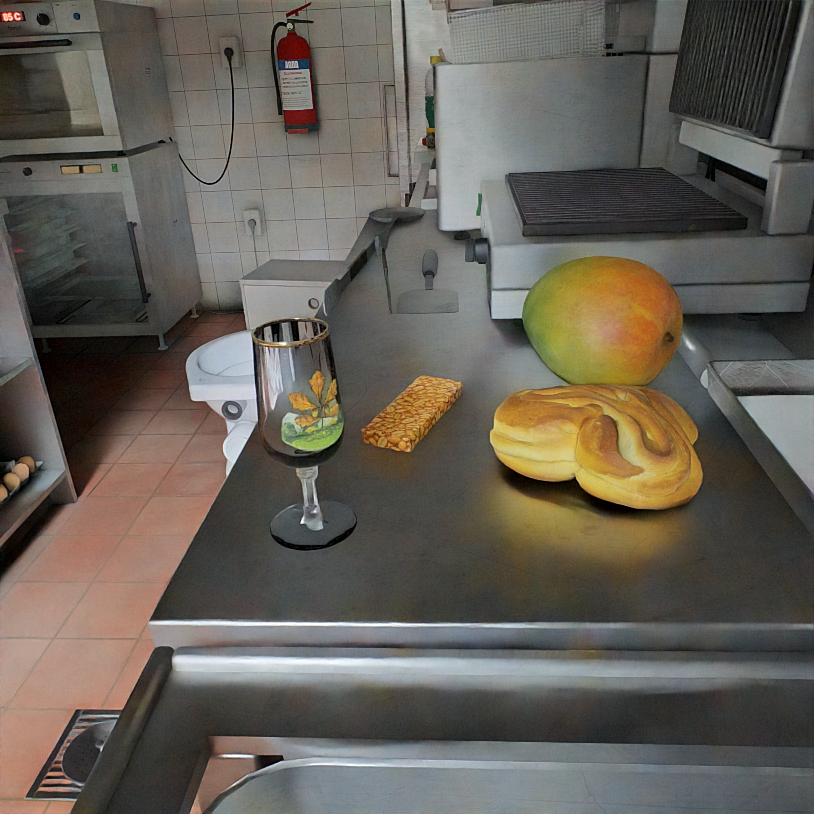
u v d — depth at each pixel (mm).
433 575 449
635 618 408
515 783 344
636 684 366
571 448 522
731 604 414
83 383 3059
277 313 2826
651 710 351
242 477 565
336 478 557
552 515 500
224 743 351
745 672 364
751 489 518
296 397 435
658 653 373
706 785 337
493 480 544
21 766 1387
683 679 367
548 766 340
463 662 375
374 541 483
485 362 749
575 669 371
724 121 842
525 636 411
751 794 338
